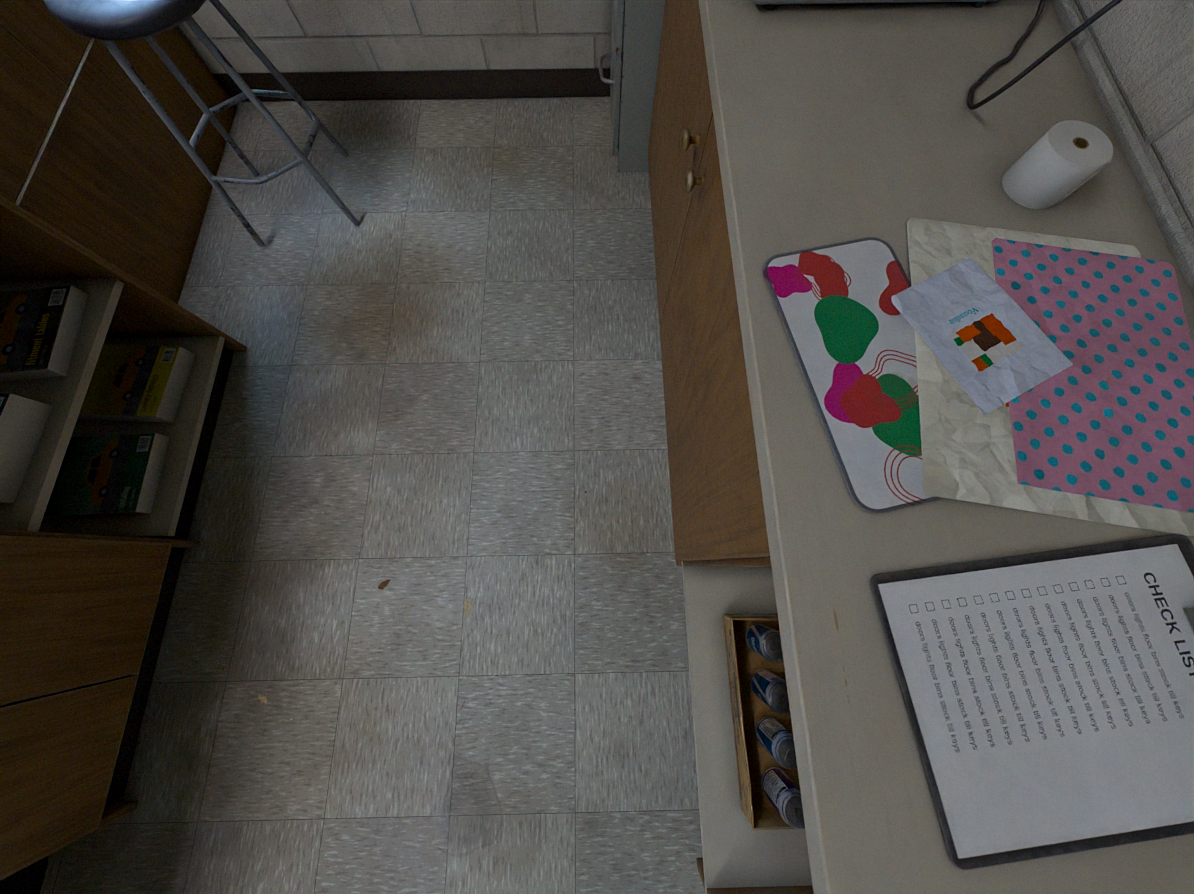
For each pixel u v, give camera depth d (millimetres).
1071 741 353
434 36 1465
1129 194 520
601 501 1215
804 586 391
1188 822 338
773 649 904
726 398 622
